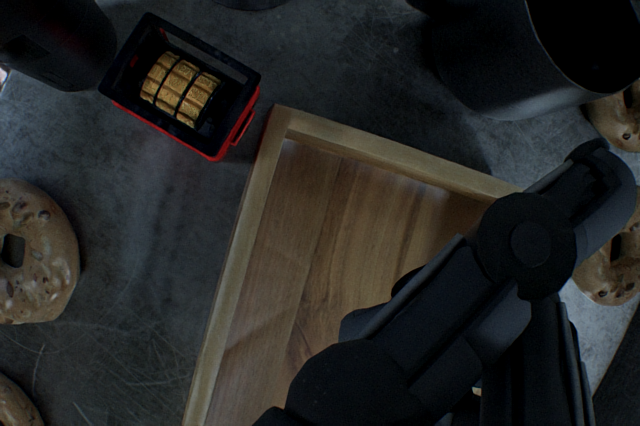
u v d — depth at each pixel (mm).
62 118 274
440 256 70
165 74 202
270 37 291
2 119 266
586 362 350
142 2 275
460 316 62
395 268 304
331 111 301
